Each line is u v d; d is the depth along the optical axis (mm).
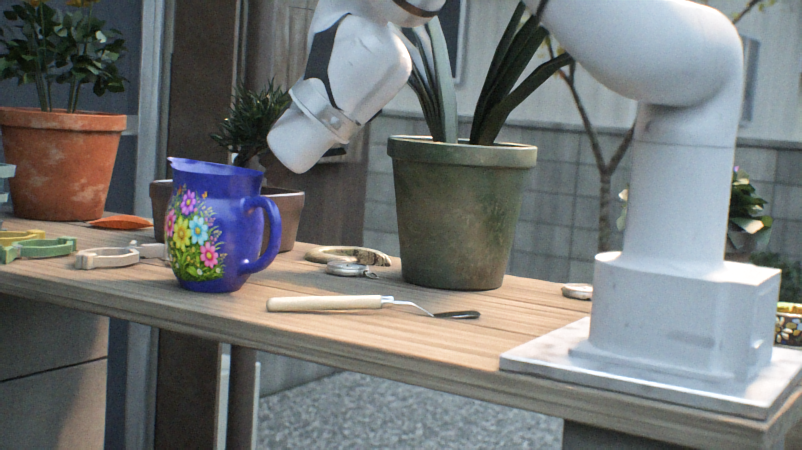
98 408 1652
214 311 1005
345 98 1038
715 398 782
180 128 2204
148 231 1492
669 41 762
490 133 1219
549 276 6967
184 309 1014
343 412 4610
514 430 4528
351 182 5185
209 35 2151
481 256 1196
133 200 2220
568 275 6907
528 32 1196
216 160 2162
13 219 1516
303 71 4586
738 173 1119
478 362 881
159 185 1372
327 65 1038
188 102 2190
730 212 1094
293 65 4524
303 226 4890
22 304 1505
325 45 1056
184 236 1069
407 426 4478
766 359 894
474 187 1171
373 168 7589
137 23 2172
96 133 1516
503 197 1189
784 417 809
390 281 1232
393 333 966
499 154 1165
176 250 1078
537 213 6982
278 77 4447
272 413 4525
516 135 7023
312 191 4919
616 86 788
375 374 911
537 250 6998
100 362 1645
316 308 1025
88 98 2091
